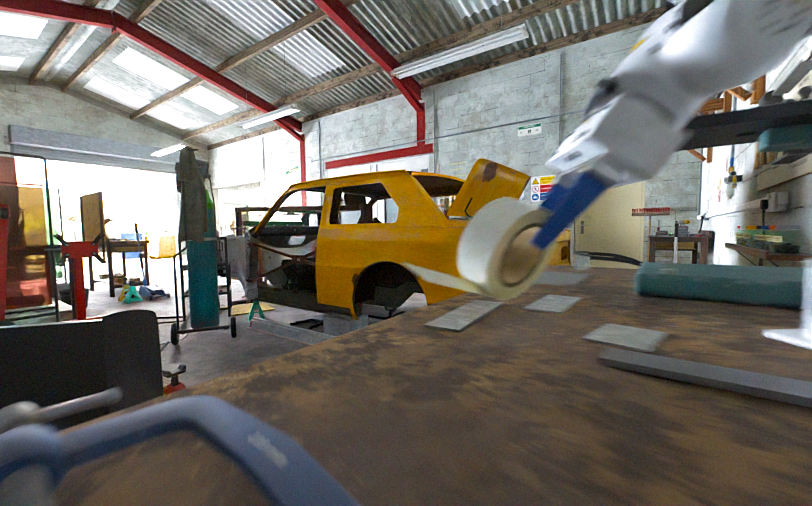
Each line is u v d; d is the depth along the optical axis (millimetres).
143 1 6043
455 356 284
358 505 115
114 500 135
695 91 279
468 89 6639
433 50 6089
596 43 5384
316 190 3425
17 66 8193
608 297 516
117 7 6312
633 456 158
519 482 142
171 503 134
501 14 5376
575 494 136
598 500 133
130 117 10641
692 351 289
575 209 290
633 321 383
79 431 156
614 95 304
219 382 241
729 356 277
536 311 435
